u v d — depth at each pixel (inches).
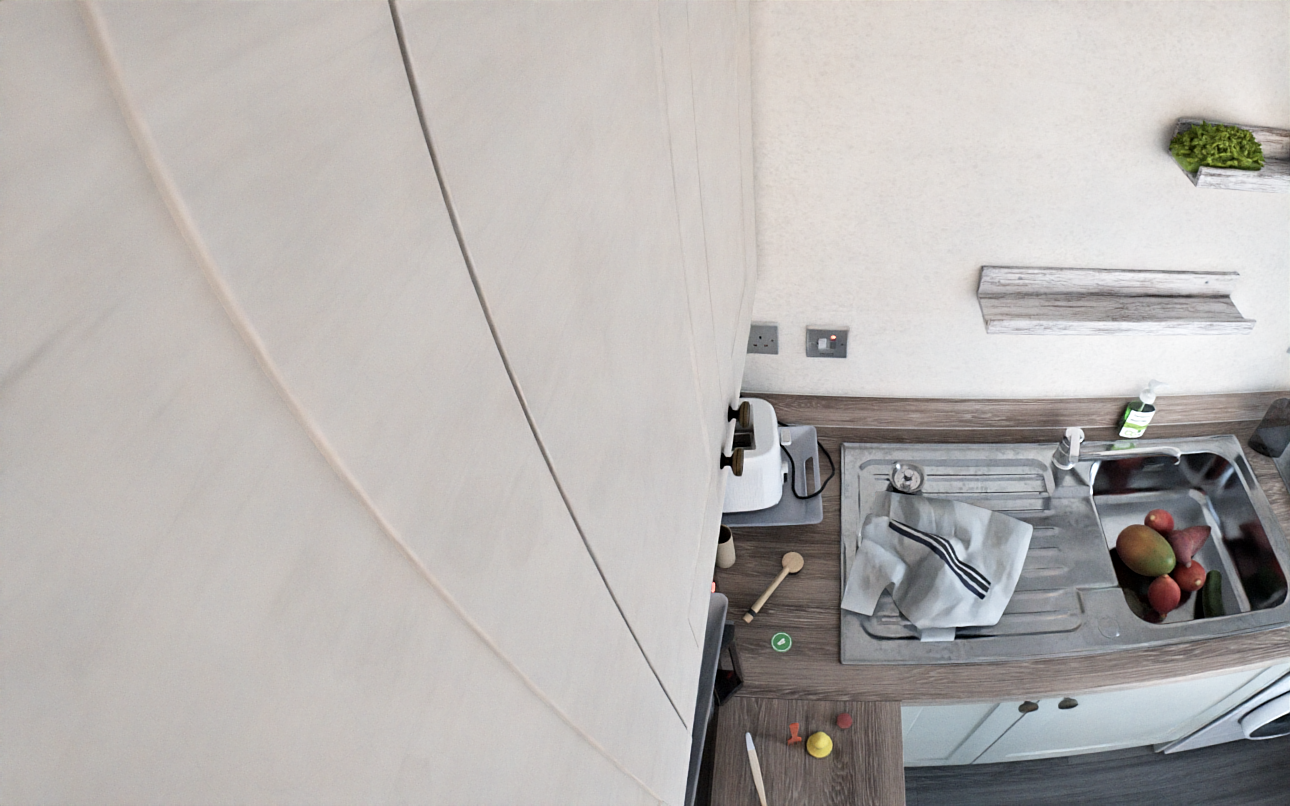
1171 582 45.45
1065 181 41.92
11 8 2.11
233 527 3.86
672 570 20.29
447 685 6.69
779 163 41.61
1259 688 43.95
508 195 8.78
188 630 3.23
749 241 40.39
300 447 4.76
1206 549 50.47
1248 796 51.77
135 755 2.49
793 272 46.79
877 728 34.93
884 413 54.67
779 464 46.07
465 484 7.46
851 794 31.47
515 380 9.17
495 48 8.08
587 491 12.10
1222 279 46.06
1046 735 48.27
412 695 5.92
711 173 25.80
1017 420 55.22
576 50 11.38
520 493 9.07
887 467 52.55
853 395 54.28
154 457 3.21
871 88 38.50
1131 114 38.90
